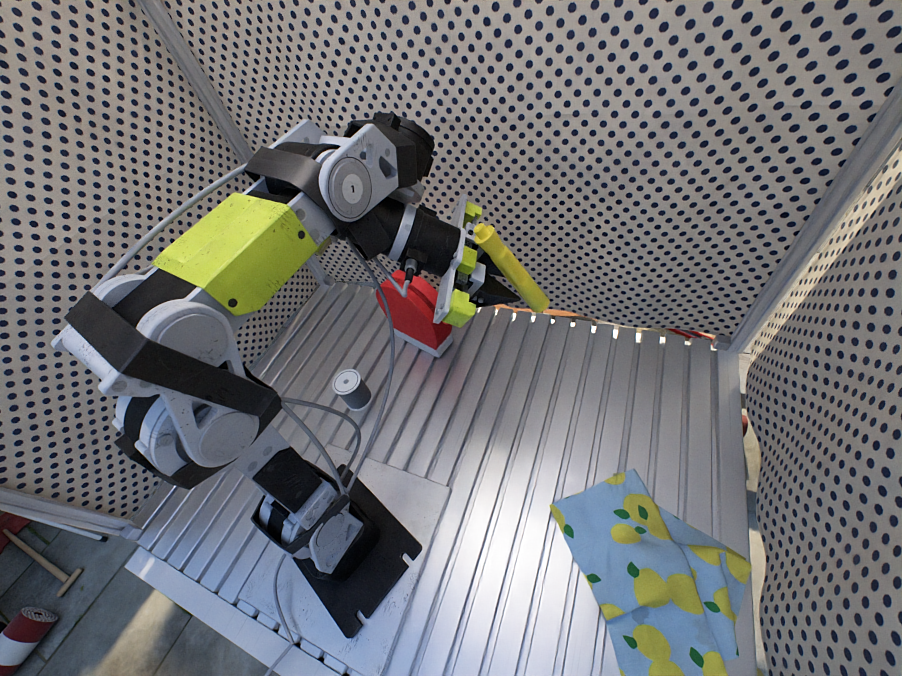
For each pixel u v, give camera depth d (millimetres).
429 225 353
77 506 535
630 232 513
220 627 485
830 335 374
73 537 1474
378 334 754
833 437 347
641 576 410
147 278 237
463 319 344
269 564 505
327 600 458
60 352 493
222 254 227
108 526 559
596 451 543
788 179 405
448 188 572
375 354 722
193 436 232
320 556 393
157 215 560
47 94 436
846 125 352
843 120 350
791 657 337
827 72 332
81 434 525
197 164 597
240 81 559
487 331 721
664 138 410
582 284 629
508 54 405
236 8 480
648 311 612
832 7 303
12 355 453
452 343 704
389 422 623
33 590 1371
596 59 384
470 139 499
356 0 420
